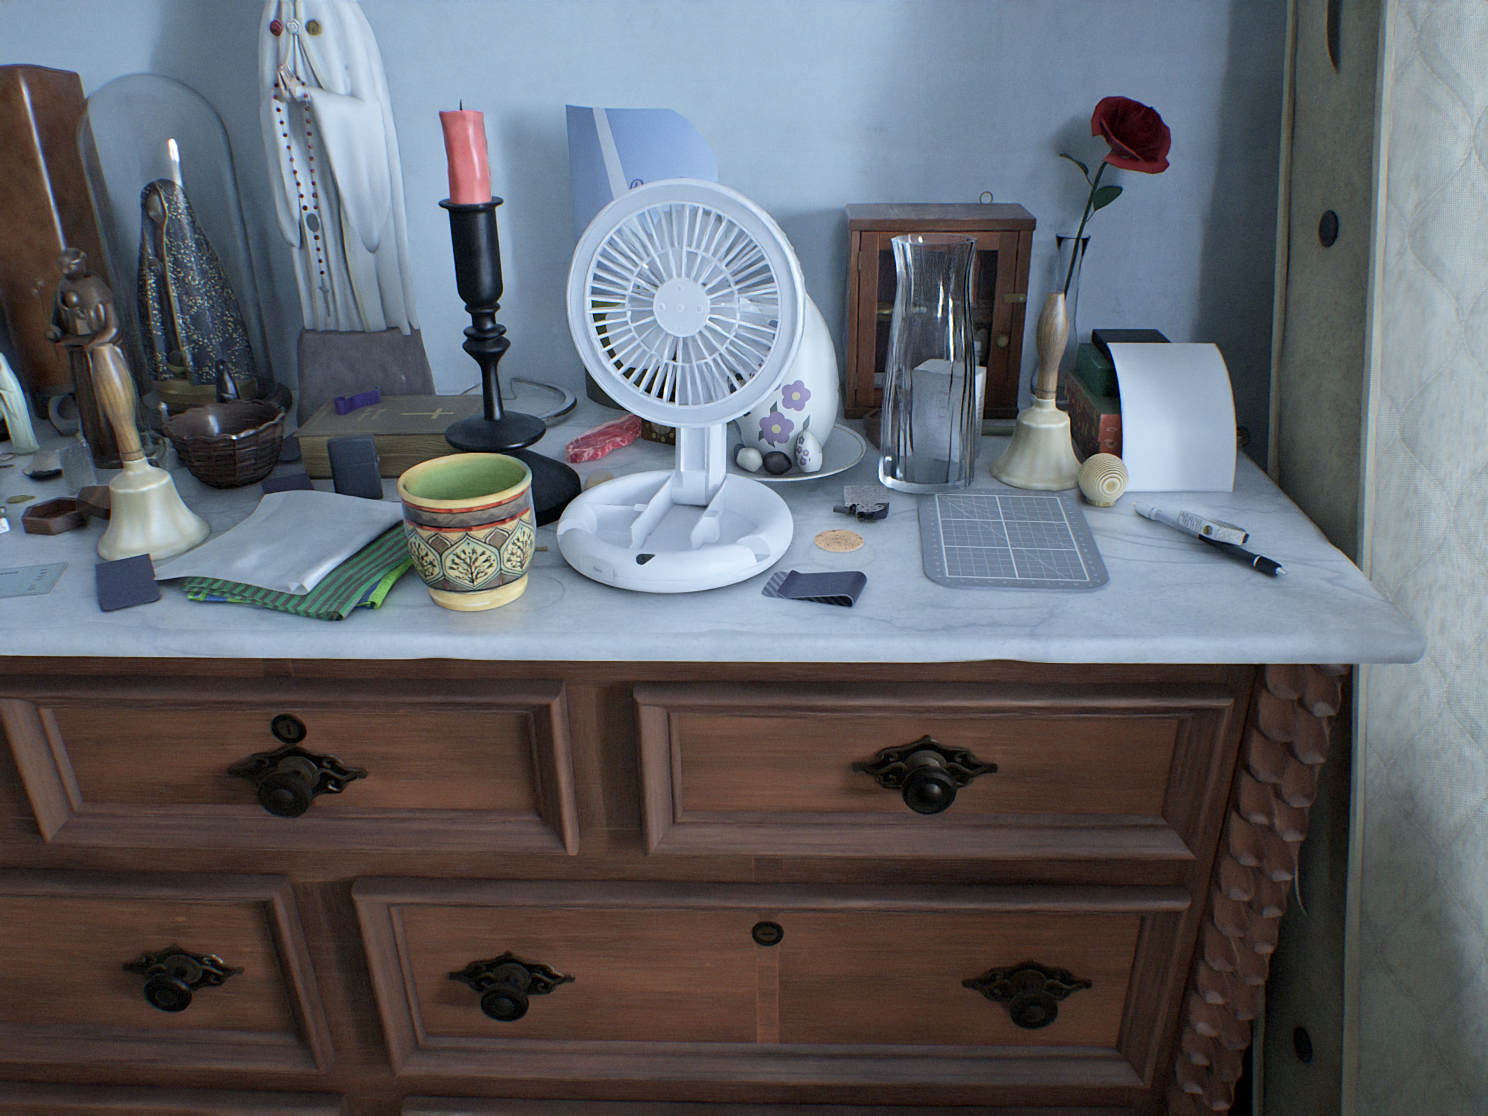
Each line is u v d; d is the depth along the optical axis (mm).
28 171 1049
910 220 1050
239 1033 993
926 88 1109
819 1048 977
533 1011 971
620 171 1059
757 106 1121
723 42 1096
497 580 778
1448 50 798
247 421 1035
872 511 919
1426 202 821
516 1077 979
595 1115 1005
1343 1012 910
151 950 954
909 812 867
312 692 813
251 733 852
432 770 862
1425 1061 896
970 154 1135
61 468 974
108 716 849
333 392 1104
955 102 1114
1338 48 870
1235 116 1112
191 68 1118
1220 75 1096
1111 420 973
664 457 1048
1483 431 842
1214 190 1143
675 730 834
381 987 938
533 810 875
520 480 808
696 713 824
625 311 869
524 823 874
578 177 1095
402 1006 963
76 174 1090
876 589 814
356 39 993
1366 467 856
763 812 870
